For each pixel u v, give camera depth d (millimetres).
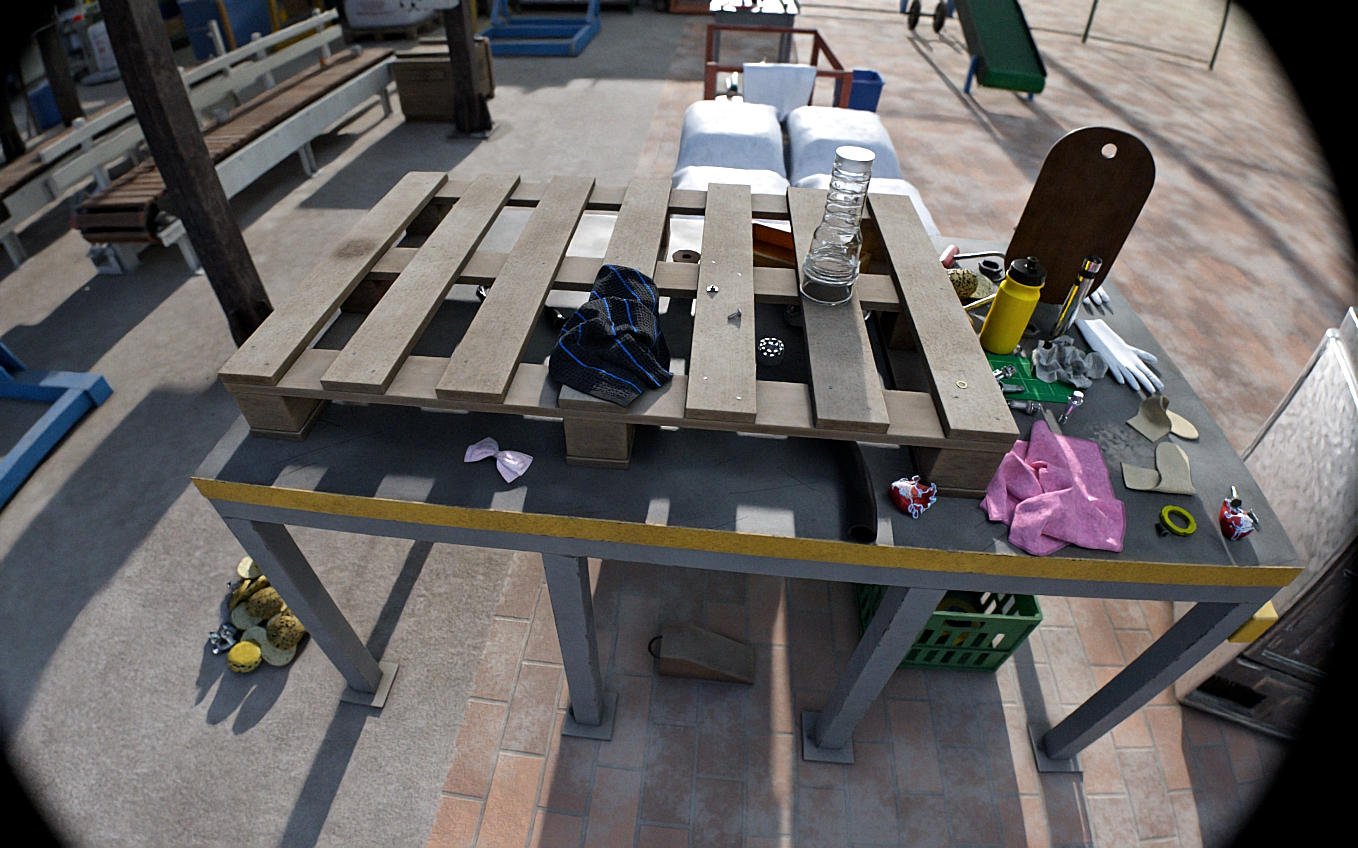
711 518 922
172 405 2363
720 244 1237
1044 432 1010
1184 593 903
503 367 950
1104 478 972
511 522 945
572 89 5403
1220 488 958
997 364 1192
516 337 1007
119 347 2654
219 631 1667
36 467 2105
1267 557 851
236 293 2290
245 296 2311
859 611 1717
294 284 3017
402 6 3802
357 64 4513
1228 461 1003
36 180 3299
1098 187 1165
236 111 3755
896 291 1152
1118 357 1208
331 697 1546
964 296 1339
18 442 2062
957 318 1054
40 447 2101
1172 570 860
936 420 897
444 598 1767
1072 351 1154
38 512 1950
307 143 3943
